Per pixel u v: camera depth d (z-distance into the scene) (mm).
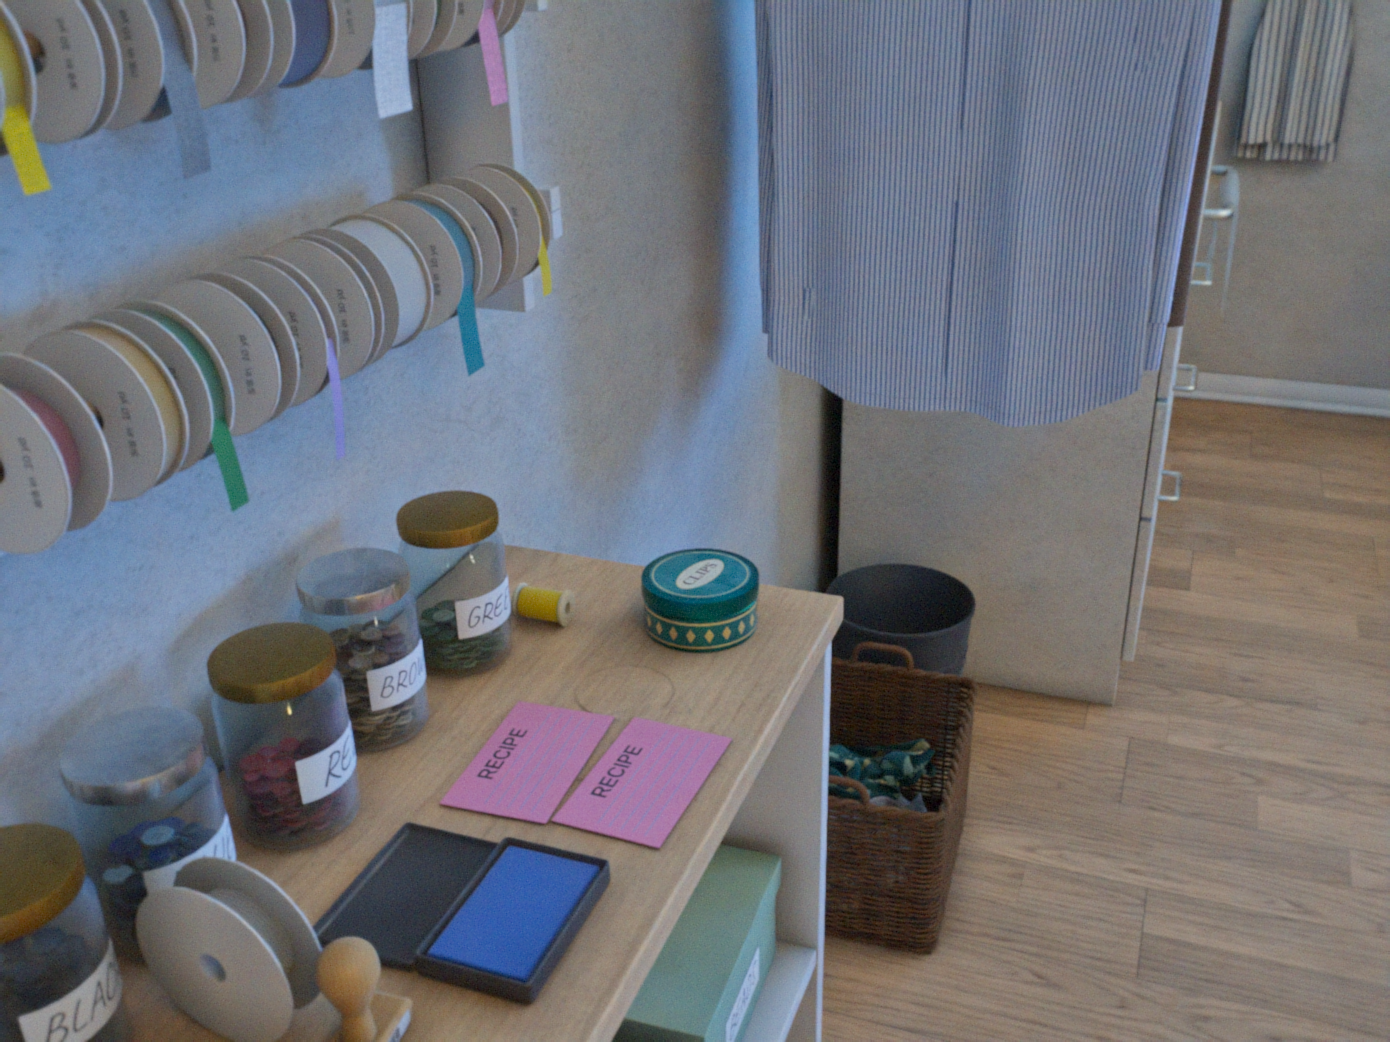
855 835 1814
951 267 1527
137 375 647
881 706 2128
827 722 1185
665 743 951
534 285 1290
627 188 1464
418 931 786
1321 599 2737
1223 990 1798
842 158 1521
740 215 1828
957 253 1522
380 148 1023
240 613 942
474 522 997
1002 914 1937
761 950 1217
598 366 1456
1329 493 3191
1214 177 3540
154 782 724
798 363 1651
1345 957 1847
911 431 2325
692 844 855
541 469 1359
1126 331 1486
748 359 1947
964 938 1896
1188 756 2268
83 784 718
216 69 692
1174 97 1373
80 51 597
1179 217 1435
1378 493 3184
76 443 629
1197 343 3731
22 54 560
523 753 944
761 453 2071
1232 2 1555
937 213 1507
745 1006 1180
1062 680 2422
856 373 1615
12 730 765
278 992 682
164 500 855
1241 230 3571
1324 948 1863
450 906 785
